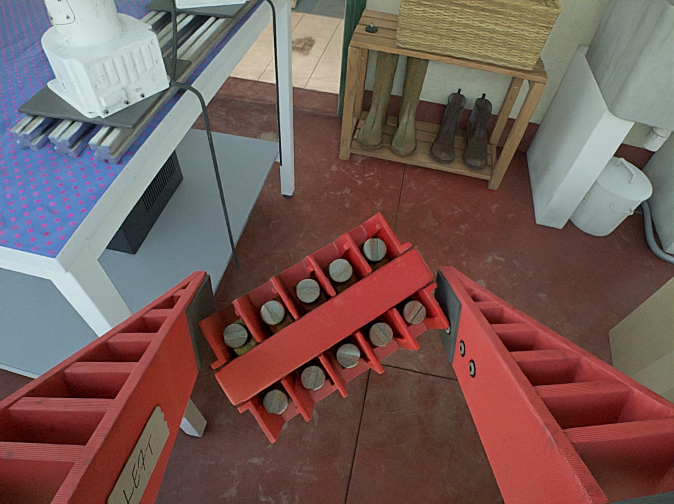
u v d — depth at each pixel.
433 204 1.663
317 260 0.138
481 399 0.096
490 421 0.090
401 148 1.712
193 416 0.953
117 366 0.083
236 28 0.765
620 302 1.427
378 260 0.124
